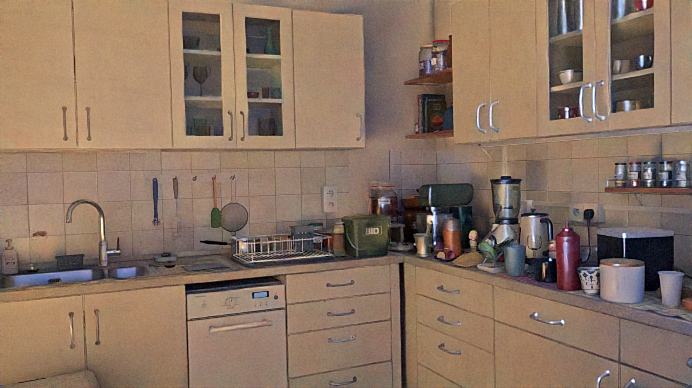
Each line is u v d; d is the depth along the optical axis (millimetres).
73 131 2540
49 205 2803
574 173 2687
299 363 2742
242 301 2620
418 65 3564
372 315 2898
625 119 2037
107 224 2913
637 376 1748
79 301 2343
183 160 3061
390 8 3564
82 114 2553
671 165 2247
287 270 2687
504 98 2607
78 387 2085
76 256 2724
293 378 2730
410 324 2951
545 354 2094
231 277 2579
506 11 2575
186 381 2526
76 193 2852
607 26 2093
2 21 2421
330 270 2799
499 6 2616
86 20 2553
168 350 2492
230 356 2608
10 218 2736
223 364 2596
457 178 3516
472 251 2804
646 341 1716
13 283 2587
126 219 2950
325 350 2796
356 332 2863
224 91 2811
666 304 1734
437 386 2743
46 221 2799
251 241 3024
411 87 3637
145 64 2658
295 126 2964
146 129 2665
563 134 2315
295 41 2956
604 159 2532
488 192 3255
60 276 2668
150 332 2460
